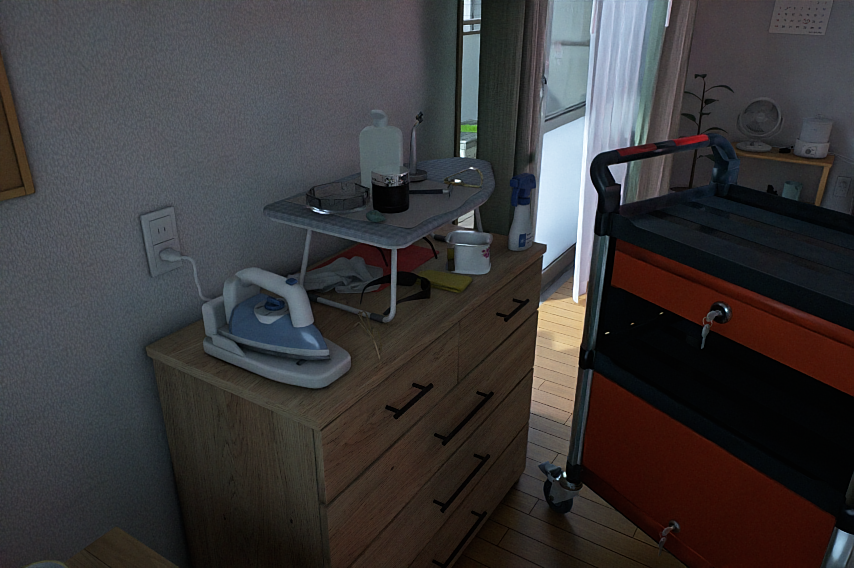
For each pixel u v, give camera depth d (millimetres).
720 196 1712
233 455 1207
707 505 1445
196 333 1272
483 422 1629
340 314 1347
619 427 1625
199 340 1247
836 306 1117
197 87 1213
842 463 1299
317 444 1061
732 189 1709
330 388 1102
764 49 4070
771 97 4139
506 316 1519
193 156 1240
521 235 1647
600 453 1705
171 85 1166
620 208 1540
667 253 1389
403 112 1787
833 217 1512
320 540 1150
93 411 1183
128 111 1108
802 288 1160
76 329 1118
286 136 1434
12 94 950
